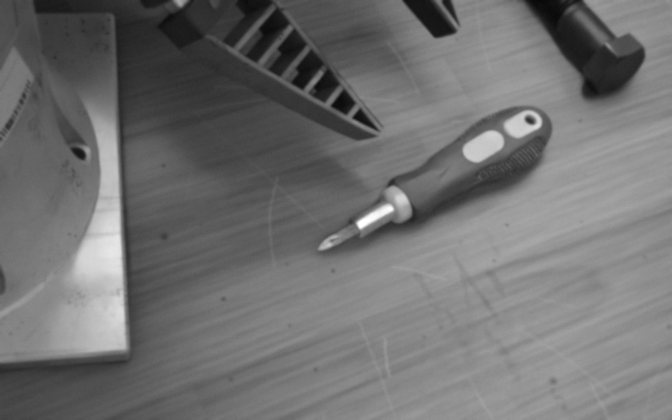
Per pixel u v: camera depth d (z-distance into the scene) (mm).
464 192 466
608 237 482
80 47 475
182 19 385
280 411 415
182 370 417
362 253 457
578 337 453
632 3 560
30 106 362
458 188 461
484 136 468
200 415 409
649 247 483
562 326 455
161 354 419
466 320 449
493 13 540
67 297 413
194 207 455
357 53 513
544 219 481
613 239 482
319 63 421
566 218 483
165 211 452
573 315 458
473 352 442
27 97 356
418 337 441
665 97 530
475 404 430
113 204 437
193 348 422
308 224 460
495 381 436
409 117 498
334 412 418
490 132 469
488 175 467
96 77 468
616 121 517
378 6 530
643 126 518
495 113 484
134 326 423
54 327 406
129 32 497
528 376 440
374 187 475
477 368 438
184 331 426
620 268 474
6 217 381
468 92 512
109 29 482
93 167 435
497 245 470
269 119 485
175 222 450
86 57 472
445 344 441
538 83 522
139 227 446
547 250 473
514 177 490
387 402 424
